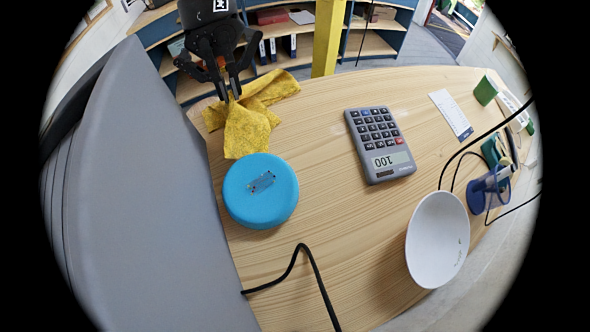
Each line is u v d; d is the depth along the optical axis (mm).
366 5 1305
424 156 316
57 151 97
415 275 200
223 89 253
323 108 356
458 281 187
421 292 222
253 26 1255
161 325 63
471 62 1603
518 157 305
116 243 65
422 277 201
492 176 216
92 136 64
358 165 312
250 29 209
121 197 83
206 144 333
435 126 343
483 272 147
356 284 242
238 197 265
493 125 354
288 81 366
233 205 259
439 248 232
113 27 488
